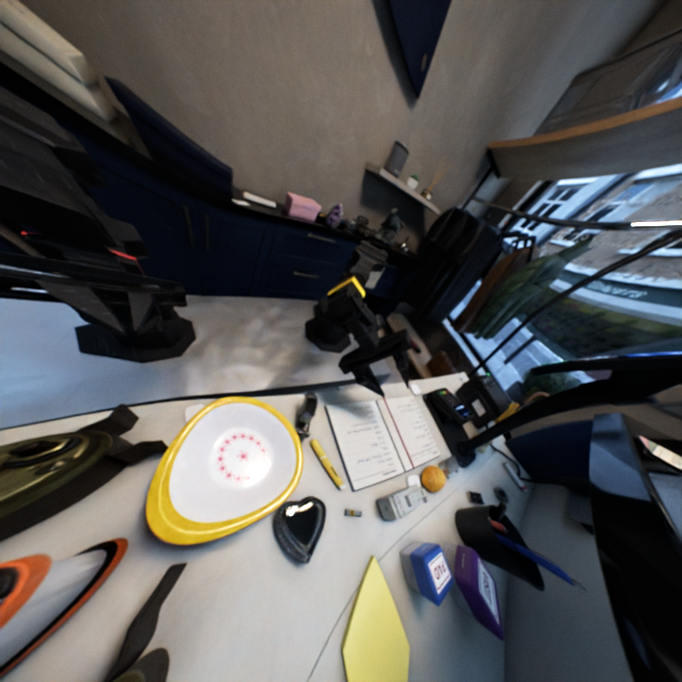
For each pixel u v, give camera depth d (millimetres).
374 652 267
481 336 1370
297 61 815
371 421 523
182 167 751
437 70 976
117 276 292
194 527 230
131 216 743
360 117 942
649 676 154
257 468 331
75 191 376
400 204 1378
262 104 832
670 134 927
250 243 964
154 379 476
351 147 1000
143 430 296
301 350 813
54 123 429
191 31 752
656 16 1300
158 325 484
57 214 255
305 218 1026
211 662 230
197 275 953
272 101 835
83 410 407
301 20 789
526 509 546
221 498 268
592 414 1200
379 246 1281
